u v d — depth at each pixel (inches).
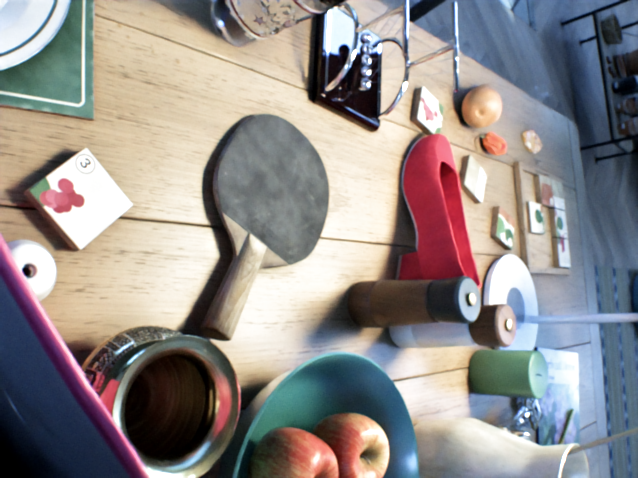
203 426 15.50
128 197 18.07
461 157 34.77
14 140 15.64
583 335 46.44
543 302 41.11
